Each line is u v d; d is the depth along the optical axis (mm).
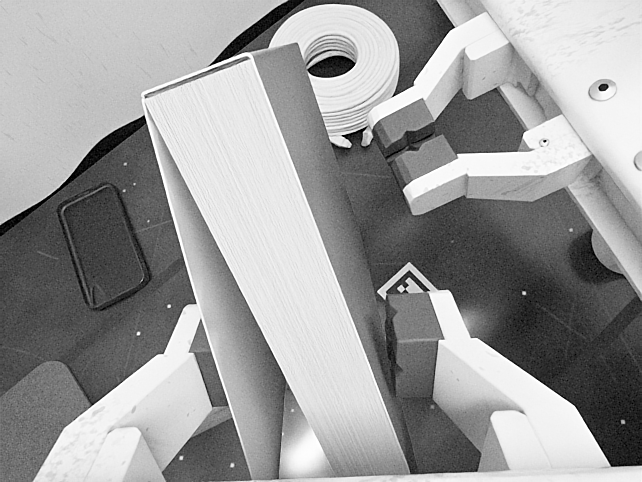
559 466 57
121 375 458
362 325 78
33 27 399
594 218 121
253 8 573
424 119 124
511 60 129
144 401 73
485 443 67
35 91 452
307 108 122
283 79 76
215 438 428
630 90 100
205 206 55
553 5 111
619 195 115
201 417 88
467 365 74
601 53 104
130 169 539
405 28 564
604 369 412
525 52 114
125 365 461
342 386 70
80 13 413
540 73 111
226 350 73
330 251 63
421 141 133
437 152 120
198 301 62
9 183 489
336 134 507
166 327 470
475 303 444
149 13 466
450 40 127
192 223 63
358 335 65
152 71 520
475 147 500
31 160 490
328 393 71
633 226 116
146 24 472
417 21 566
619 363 412
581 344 421
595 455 58
